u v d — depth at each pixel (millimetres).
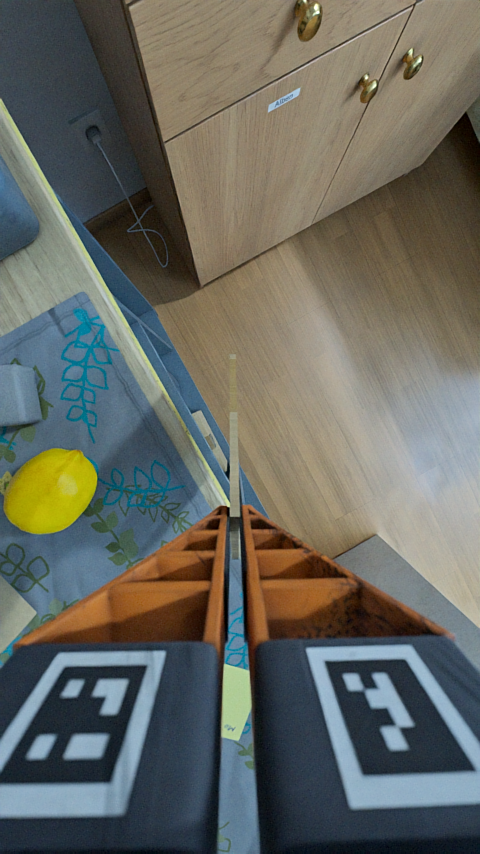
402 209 1031
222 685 60
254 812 266
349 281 1052
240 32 338
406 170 933
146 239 1016
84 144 720
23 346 217
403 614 55
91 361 220
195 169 496
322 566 75
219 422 1091
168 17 293
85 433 225
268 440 1104
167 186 565
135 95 422
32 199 208
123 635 64
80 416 224
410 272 1055
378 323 1071
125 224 1009
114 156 799
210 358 1065
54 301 215
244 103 426
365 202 1025
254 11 325
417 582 865
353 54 440
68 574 237
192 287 1038
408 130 718
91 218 953
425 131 763
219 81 378
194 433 632
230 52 352
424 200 1031
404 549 1167
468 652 643
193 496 233
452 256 1054
